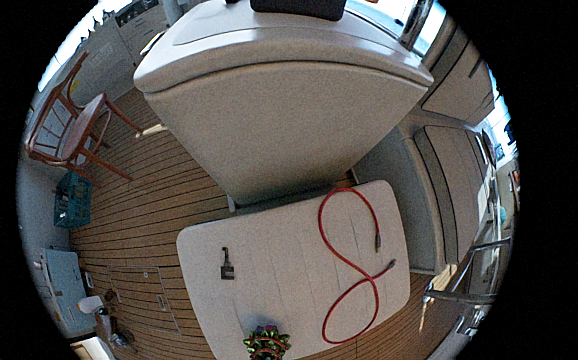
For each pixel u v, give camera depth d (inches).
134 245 24.09
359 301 9.88
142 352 14.98
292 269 10.94
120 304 19.38
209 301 10.10
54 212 15.61
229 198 26.94
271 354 5.91
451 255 7.59
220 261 11.03
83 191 24.37
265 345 6.83
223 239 11.57
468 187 8.06
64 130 11.59
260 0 3.80
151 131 31.70
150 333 18.04
